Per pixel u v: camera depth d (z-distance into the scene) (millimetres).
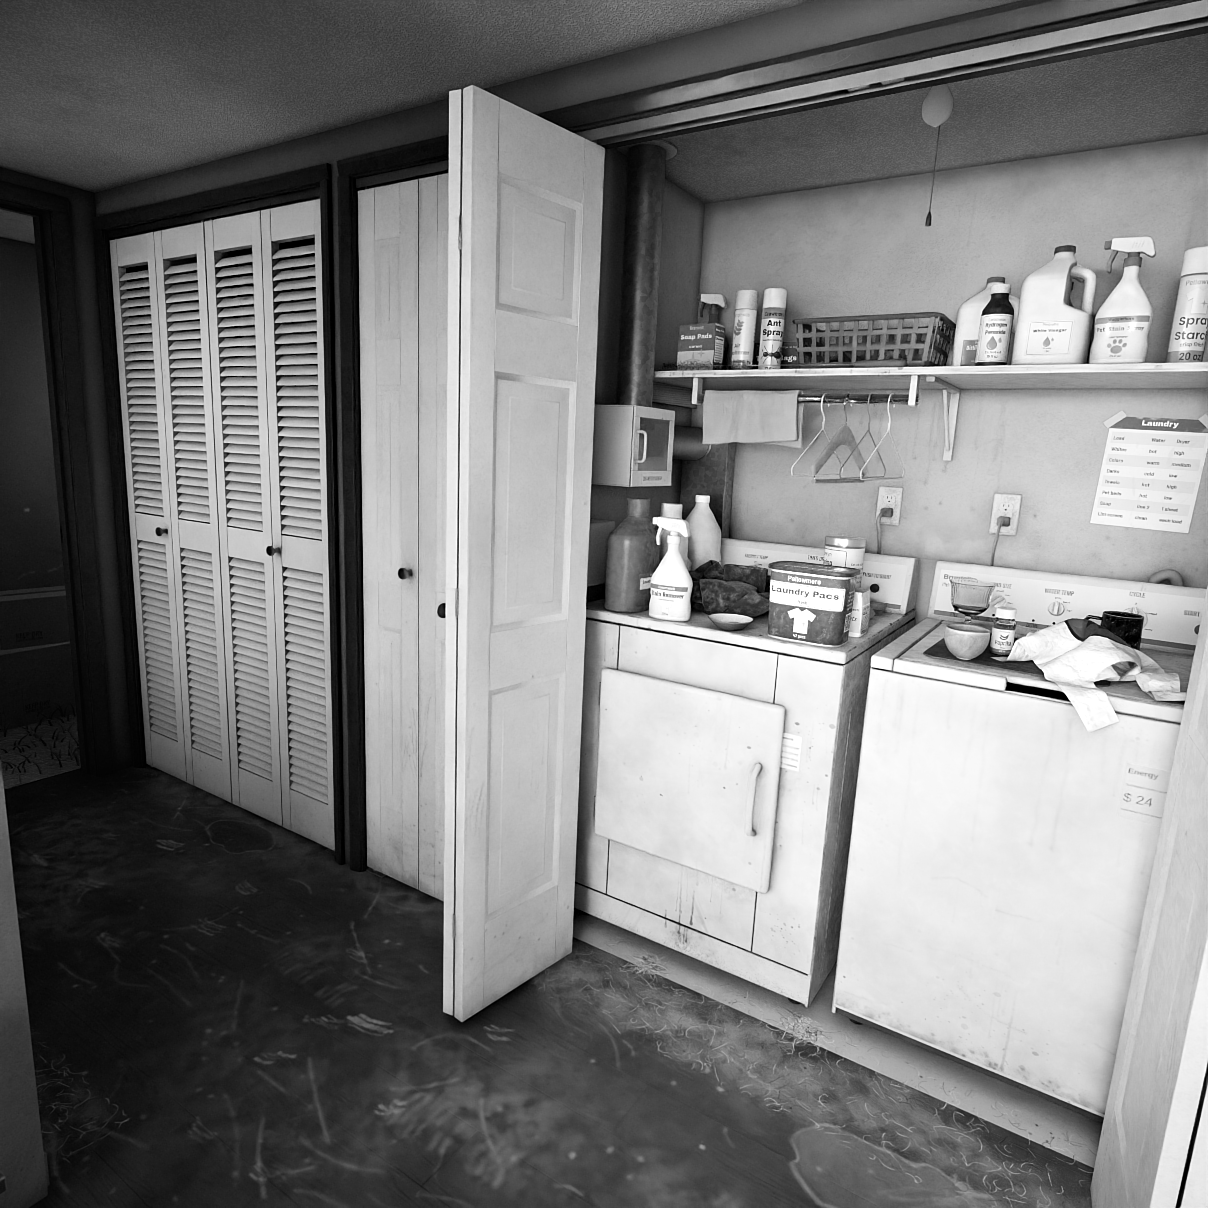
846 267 2383
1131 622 1768
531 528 1753
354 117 2027
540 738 1885
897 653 1756
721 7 1453
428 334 2042
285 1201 1403
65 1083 1633
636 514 2068
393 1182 1448
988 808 1640
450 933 1815
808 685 1795
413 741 2289
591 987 1998
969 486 2282
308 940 2132
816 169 2241
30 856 2483
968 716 1637
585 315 1767
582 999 1953
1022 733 1585
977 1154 1564
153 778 3079
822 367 2206
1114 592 1965
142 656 3072
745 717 1857
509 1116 1602
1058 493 2164
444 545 2123
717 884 1999
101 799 2886
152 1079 1653
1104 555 2126
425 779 2283
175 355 2683
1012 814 1616
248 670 2700
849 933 1845
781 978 1941
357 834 2456
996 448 2231
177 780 3072
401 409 2132
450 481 1622
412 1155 1504
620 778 2078
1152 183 1963
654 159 2112
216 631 2767
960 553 2320
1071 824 1560
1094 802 1533
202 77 1839
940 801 1691
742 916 1972
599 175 1730
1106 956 1558
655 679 1989
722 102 1543
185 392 2679
